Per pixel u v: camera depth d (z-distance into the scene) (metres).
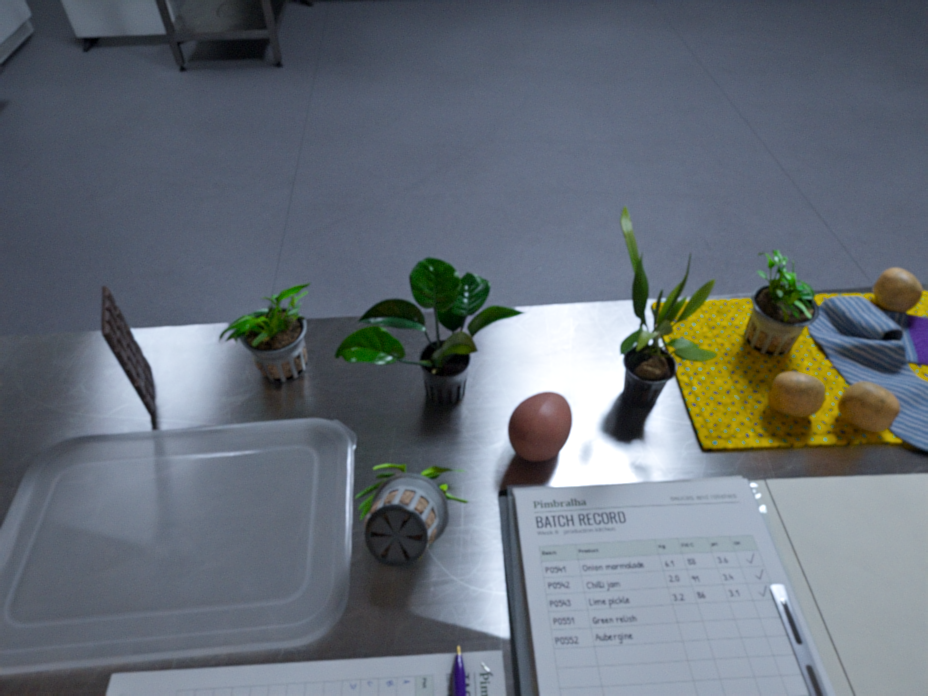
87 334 0.742
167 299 2.123
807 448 0.624
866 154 2.700
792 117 2.928
